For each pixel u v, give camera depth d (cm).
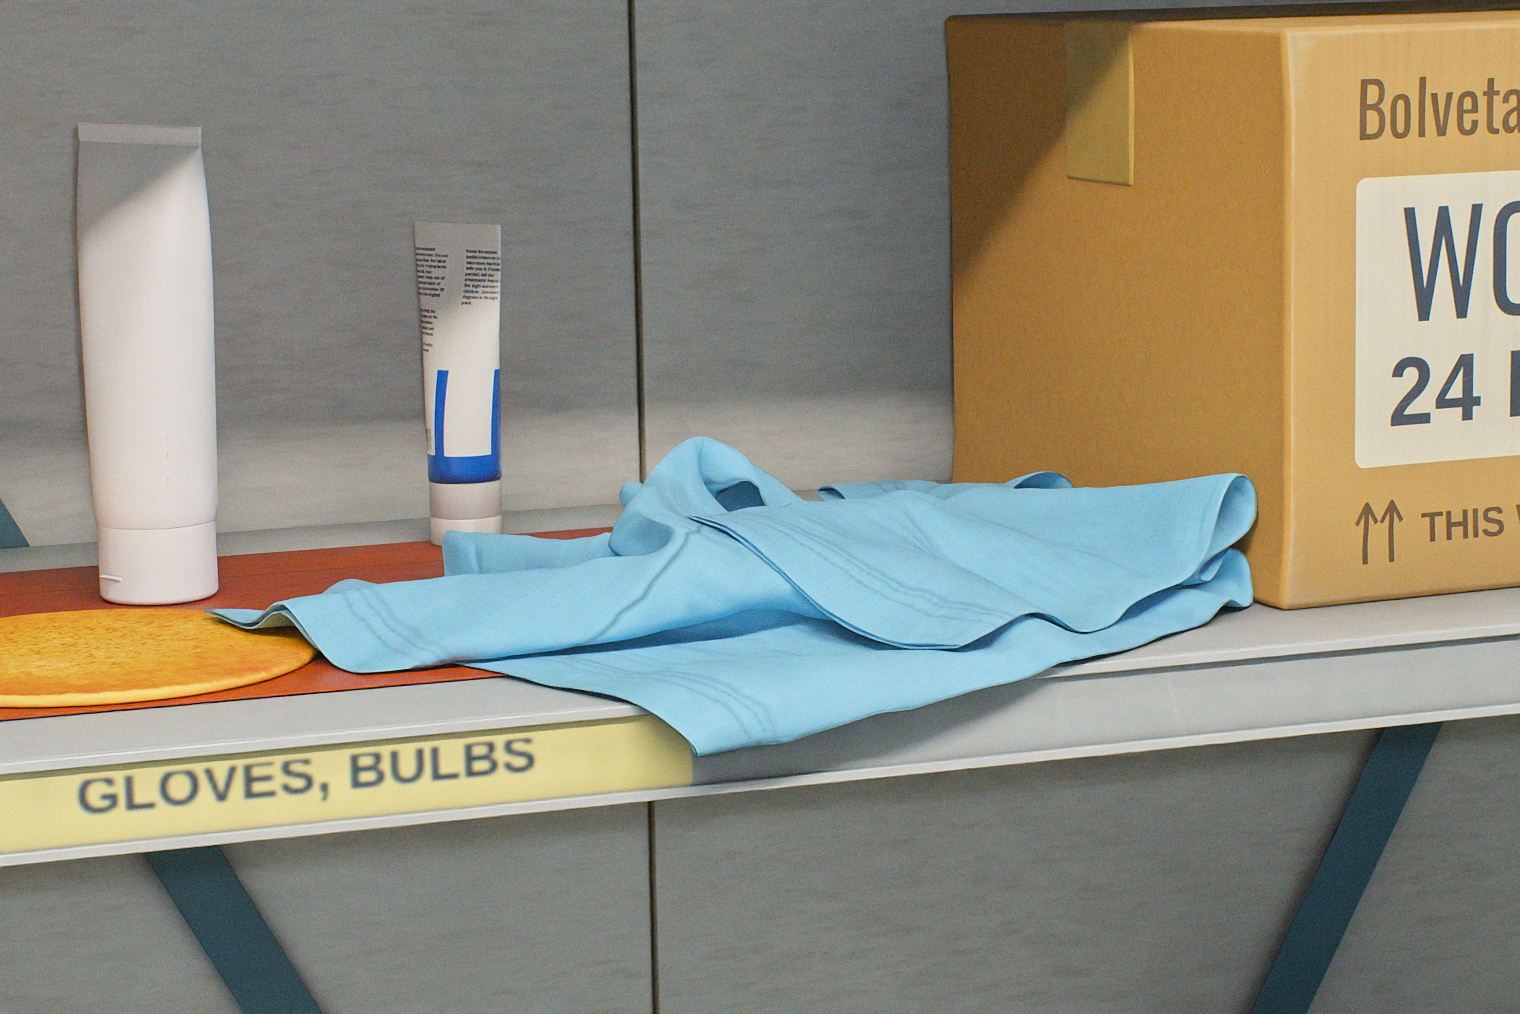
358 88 136.6
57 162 133.4
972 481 136.8
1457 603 117.8
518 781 104.4
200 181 118.8
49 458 134.7
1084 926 151.4
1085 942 151.5
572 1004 144.4
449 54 137.6
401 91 137.2
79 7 132.9
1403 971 156.7
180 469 120.4
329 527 137.0
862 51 143.0
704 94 141.1
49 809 100.1
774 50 141.8
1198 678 111.1
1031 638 109.2
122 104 133.8
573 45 139.1
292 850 139.8
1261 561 117.9
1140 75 122.7
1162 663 110.4
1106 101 124.8
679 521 112.7
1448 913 157.0
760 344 143.2
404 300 138.3
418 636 110.4
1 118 132.5
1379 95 115.8
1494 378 118.8
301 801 102.4
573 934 144.0
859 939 148.1
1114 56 124.0
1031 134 130.3
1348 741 154.3
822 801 146.7
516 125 138.8
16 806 99.8
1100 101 125.1
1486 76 117.2
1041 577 117.0
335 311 137.5
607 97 139.8
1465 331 118.1
